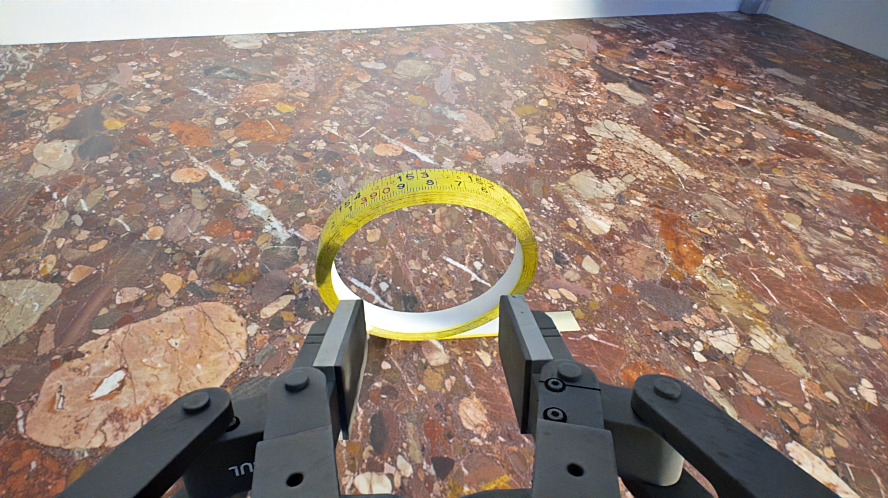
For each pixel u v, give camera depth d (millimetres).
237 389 183
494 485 163
